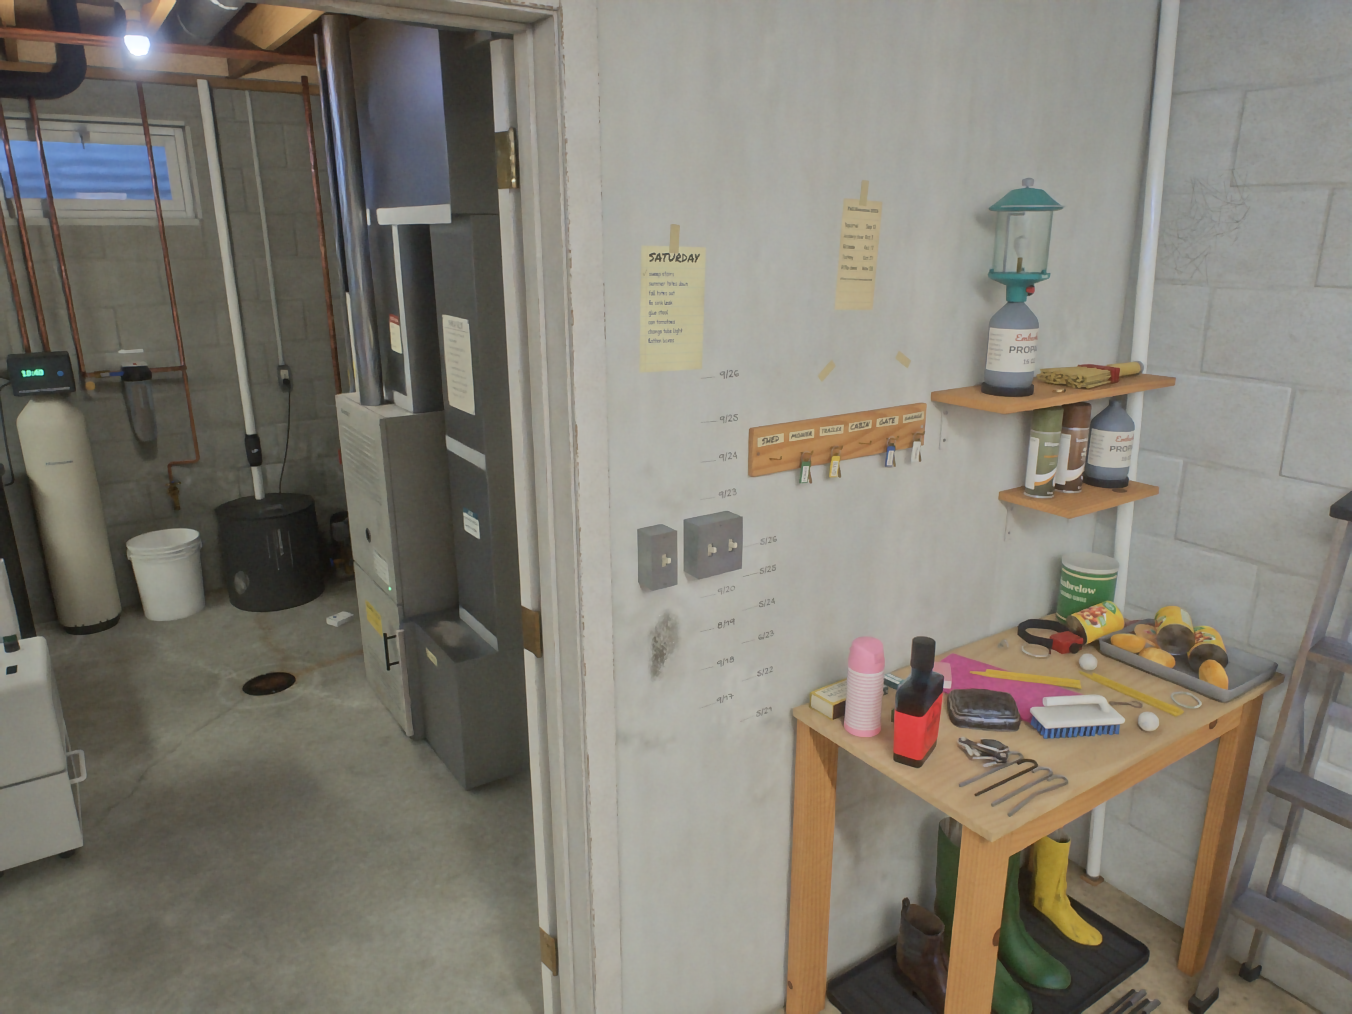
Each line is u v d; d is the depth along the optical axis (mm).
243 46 3778
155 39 3916
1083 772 1678
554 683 1675
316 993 2206
